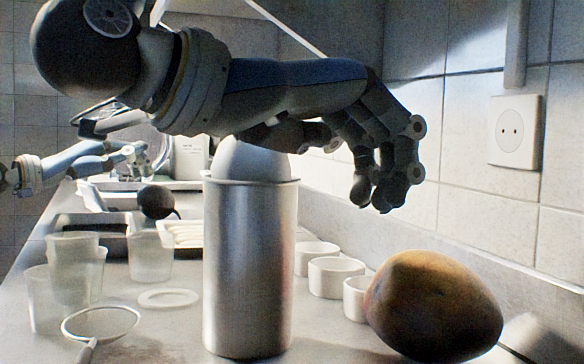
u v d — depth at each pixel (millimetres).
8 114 2911
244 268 603
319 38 960
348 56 979
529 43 659
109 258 1022
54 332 674
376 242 993
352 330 714
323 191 1264
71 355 612
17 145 2936
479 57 747
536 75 648
